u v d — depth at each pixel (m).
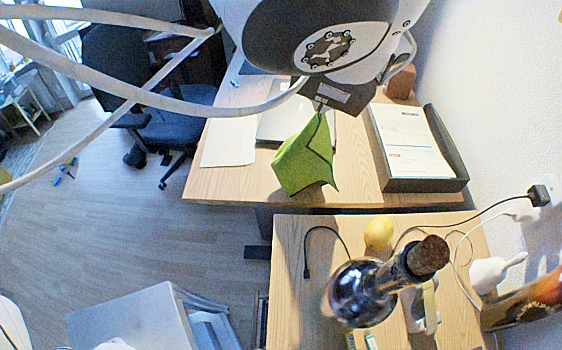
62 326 0.861
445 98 0.639
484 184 0.469
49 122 2.136
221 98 0.796
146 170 1.550
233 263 1.165
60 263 1.110
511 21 0.281
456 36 0.514
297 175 0.522
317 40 0.116
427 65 0.723
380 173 0.555
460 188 0.516
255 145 0.655
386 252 0.443
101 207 1.375
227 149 0.644
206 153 0.639
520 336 0.240
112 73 0.919
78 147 0.115
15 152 1.871
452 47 0.549
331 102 0.316
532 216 0.276
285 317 0.383
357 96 0.280
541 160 0.274
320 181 0.538
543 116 0.258
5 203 1.393
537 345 0.182
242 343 0.924
